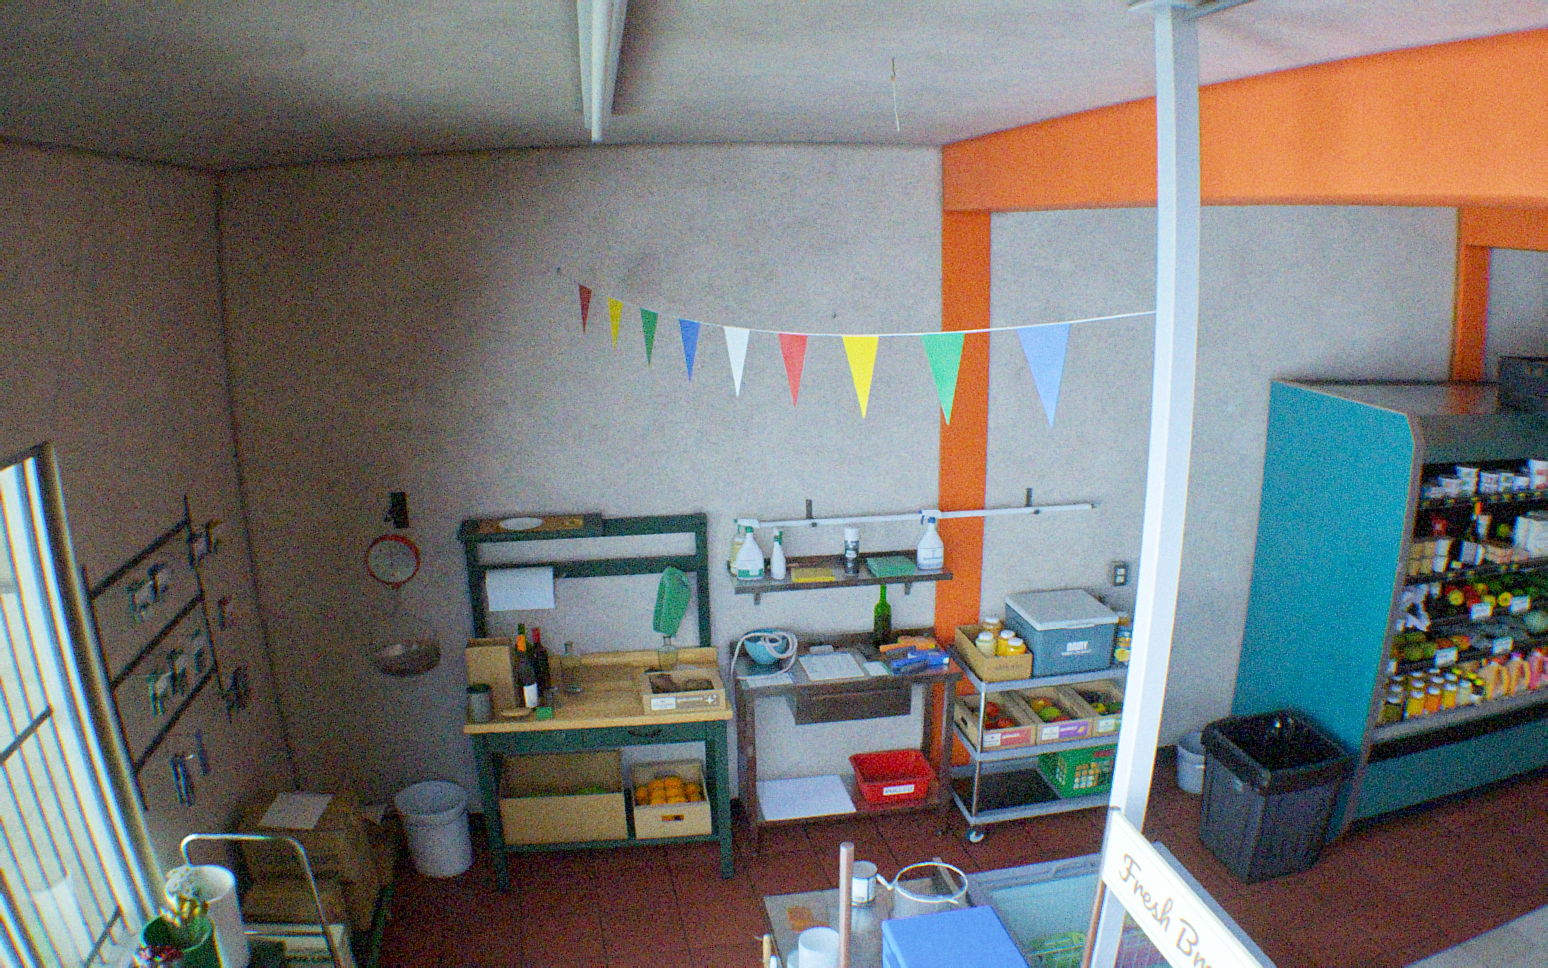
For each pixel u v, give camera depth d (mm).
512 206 3907
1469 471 4261
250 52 1617
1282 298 4549
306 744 4304
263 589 4105
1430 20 1321
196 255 3487
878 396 4344
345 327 3908
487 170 3854
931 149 4119
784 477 4364
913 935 2229
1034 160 3254
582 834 4093
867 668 4320
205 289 3597
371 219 3821
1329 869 3974
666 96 2653
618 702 4050
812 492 4400
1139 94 2461
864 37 1872
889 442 4402
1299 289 4554
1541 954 3137
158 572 2805
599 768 4438
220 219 3705
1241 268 4476
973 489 4509
